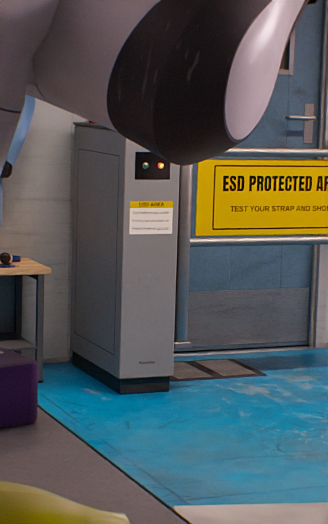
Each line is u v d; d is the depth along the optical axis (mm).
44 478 827
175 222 4947
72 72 695
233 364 5546
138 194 4873
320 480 3961
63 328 5494
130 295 4916
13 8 636
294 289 5942
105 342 5072
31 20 647
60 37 692
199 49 659
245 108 684
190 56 658
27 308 5420
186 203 4963
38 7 647
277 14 699
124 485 818
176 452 4213
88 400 4863
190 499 3739
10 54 650
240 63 669
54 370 5348
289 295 5936
